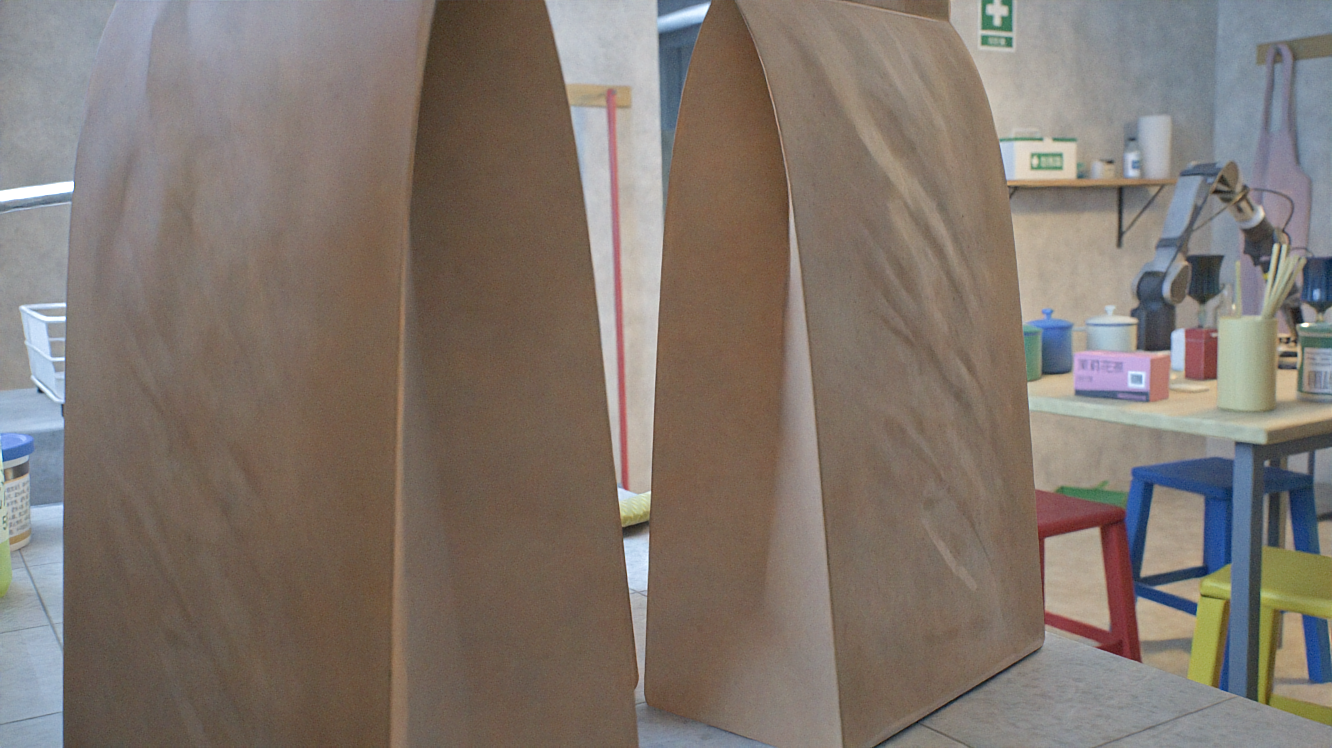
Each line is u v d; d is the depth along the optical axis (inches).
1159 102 187.64
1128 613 96.58
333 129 13.38
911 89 22.17
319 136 13.53
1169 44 187.70
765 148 21.01
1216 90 194.49
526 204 14.62
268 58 14.34
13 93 107.39
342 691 13.19
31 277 109.32
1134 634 96.94
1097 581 138.57
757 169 21.00
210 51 15.23
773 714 20.58
